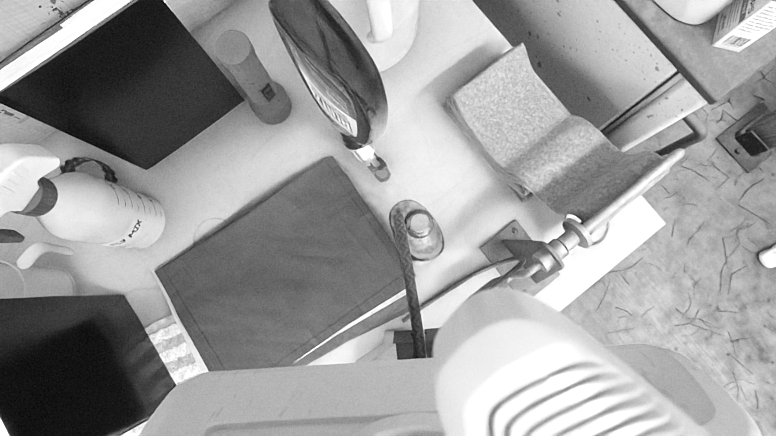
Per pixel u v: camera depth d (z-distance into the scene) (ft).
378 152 2.006
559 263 1.502
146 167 1.988
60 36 1.276
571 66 2.243
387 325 1.918
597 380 0.244
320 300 1.904
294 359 1.864
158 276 1.923
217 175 2.002
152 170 2.009
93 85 1.418
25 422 1.172
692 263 4.859
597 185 1.663
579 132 1.811
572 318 4.806
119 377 1.589
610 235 1.952
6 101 1.281
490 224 1.963
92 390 1.441
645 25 1.706
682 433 0.263
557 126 1.884
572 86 2.342
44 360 1.339
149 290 1.947
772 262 4.729
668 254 4.874
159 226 1.929
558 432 0.246
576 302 4.825
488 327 0.246
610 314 4.806
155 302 1.940
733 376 4.719
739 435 0.394
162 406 0.567
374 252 1.925
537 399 0.237
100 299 1.761
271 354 1.867
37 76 1.270
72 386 1.377
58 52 1.257
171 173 2.006
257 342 1.874
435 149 2.005
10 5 1.489
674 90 1.809
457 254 1.950
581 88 2.290
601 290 4.837
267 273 1.910
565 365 0.237
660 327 4.785
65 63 1.291
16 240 1.415
